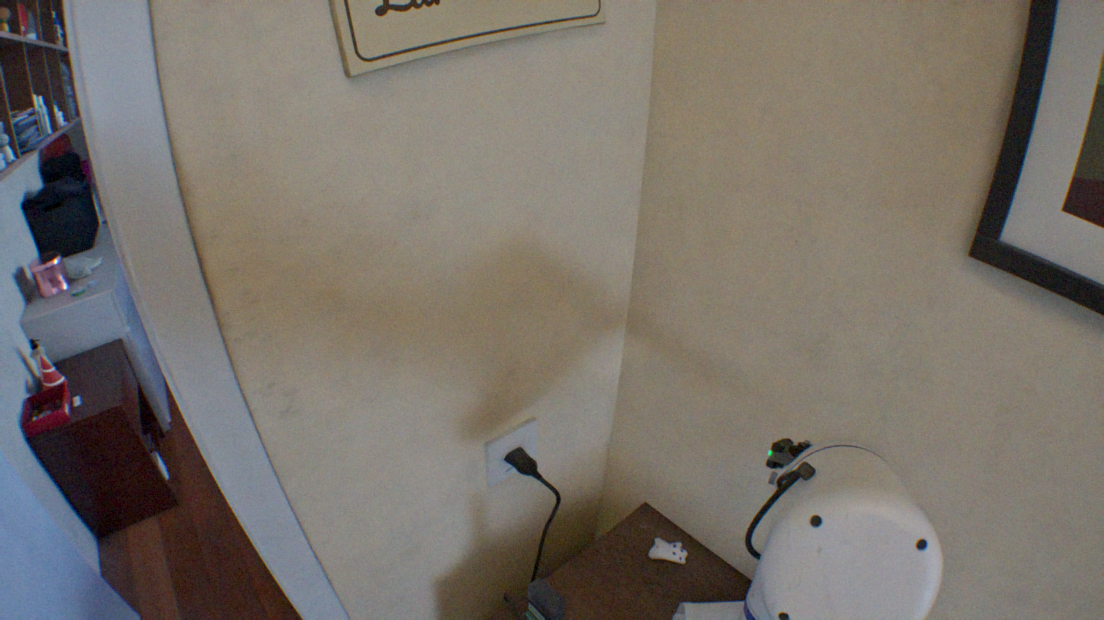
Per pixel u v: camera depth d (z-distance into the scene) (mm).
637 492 850
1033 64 255
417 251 459
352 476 509
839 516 212
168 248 302
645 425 780
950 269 377
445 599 734
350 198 394
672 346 686
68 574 875
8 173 863
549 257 579
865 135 404
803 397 544
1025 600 353
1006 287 338
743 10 451
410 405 527
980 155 327
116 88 239
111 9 216
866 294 452
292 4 299
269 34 298
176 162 291
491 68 429
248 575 1399
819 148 445
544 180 527
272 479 431
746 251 550
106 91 235
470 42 391
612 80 531
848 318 475
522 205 521
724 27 475
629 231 660
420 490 591
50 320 1443
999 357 356
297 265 385
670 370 702
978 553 398
